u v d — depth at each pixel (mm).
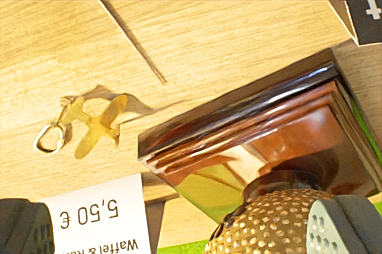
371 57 303
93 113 334
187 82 315
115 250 372
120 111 325
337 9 256
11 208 87
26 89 314
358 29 219
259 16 277
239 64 305
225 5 271
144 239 367
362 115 313
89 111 332
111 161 375
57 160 373
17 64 297
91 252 379
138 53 293
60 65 300
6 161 372
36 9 267
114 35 284
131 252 367
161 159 331
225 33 286
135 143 360
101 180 394
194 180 338
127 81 313
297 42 292
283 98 295
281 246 254
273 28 284
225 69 308
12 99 320
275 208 275
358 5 224
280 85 299
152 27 281
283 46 295
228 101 317
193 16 276
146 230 369
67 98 320
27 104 325
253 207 287
